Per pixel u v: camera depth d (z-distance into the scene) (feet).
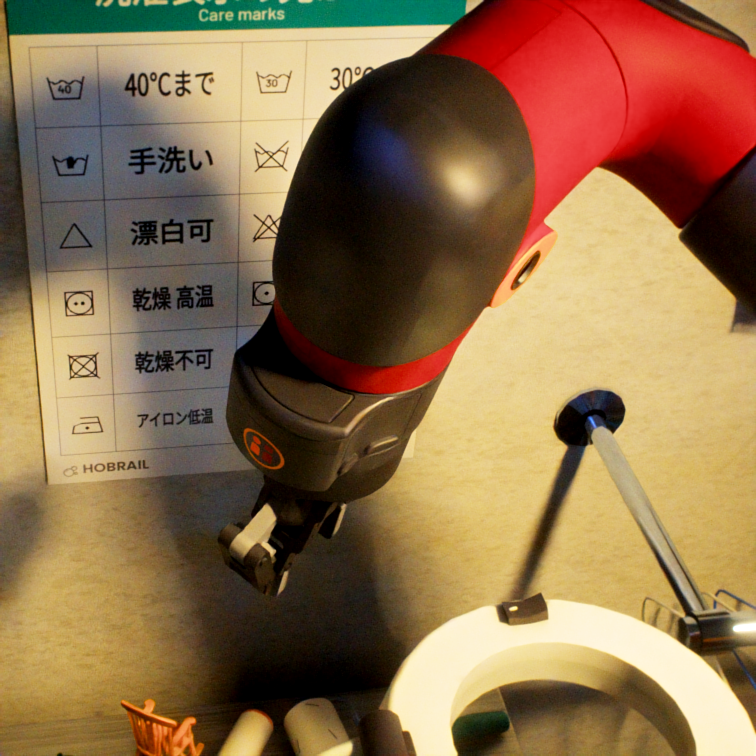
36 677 4.027
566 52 1.772
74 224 3.152
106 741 3.996
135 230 3.189
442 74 1.673
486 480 3.863
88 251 3.201
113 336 3.353
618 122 1.847
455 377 3.622
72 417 3.478
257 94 3.038
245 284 3.328
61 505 3.654
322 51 3.003
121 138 3.045
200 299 3.332
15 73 2.915
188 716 3.816
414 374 1.872
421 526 3.927
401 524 3.909
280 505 2.233
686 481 4.000
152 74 2.968
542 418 3.760
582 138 1.782
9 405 3.433
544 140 1.719
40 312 3.277
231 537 2.215
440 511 3.904
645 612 4.317
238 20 2.929
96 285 3.259
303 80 3.036
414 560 4.004
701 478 4.004
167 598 3.926
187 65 2.970
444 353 1.861
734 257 1.897
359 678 4.273
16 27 2.856
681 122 1.876
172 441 3.578
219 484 3.704
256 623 4.049
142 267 3.251
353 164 1.624
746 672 3.881
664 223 3.441
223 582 3.926
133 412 3.501
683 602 3.198
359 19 2.974
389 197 1.611
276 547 2.409
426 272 1.657
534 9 1.804
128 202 3.142
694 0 3.091
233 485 3.715
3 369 3.366
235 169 3.139
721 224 1.885
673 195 1.943
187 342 3.401
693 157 1.886
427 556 4.003
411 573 4.034
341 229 1.660
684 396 3.800
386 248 1.643
